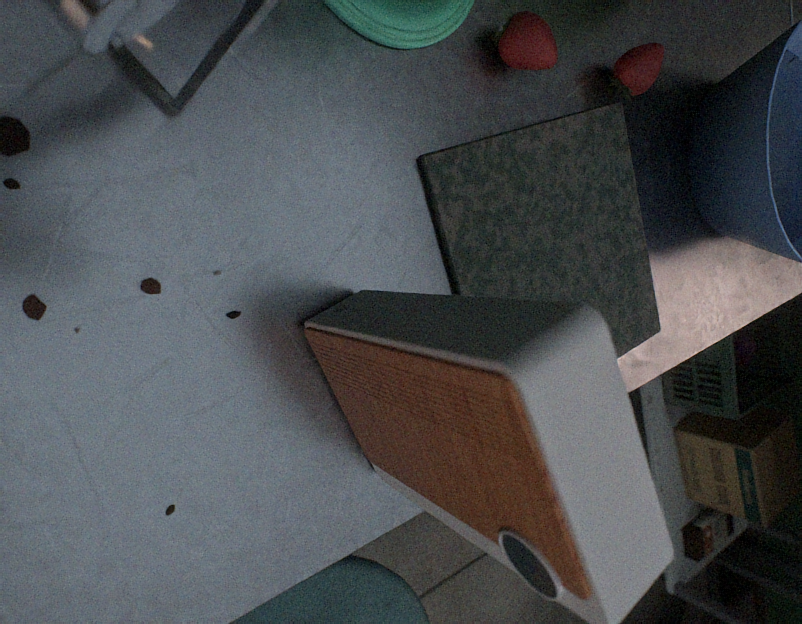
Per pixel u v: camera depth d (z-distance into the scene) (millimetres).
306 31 208
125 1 110
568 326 118
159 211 185
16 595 172
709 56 346
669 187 334
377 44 224
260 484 211
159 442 191
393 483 223
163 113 184
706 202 338
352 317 188
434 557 1364
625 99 307
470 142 248
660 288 337
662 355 343
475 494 153
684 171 341
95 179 175
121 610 189
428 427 157
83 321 176
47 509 175
